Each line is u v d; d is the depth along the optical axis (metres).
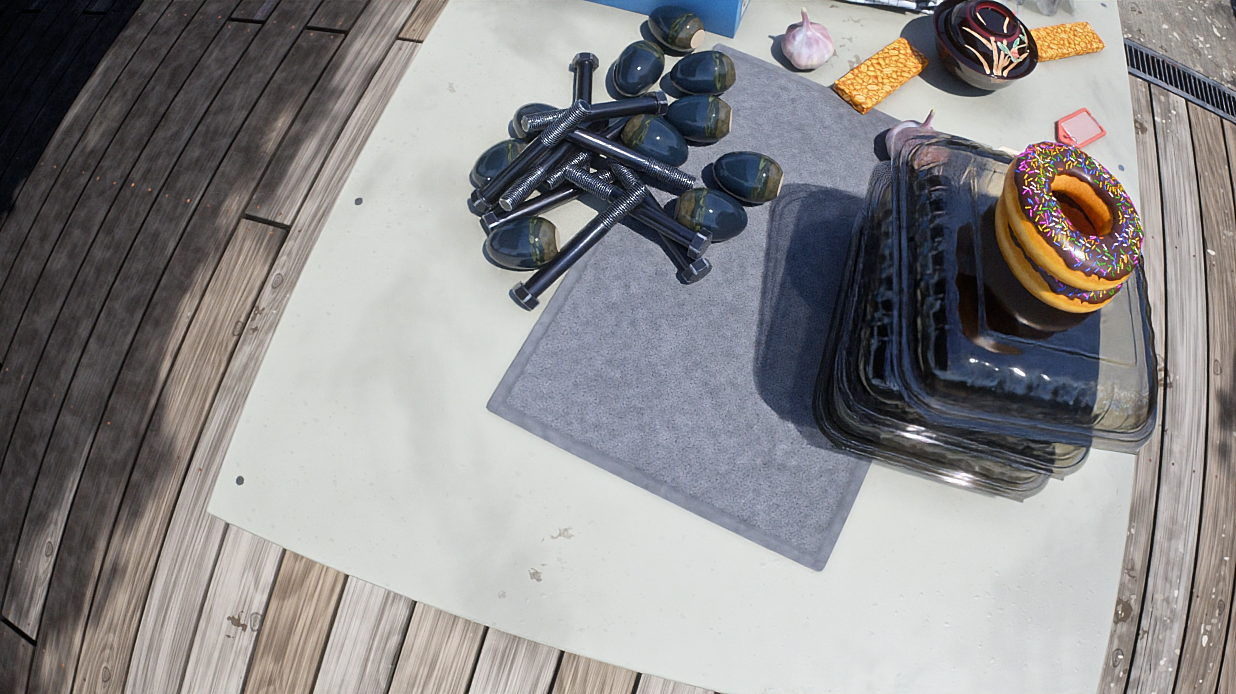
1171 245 1.731
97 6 2.024
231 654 1.356
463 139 0.764
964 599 0.611
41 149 1.806
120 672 1.318
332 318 0.694
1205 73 1.975
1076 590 0.611
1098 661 0.587
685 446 0.654
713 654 0.597
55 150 1.802
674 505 0.640
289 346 0.683
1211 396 1.584
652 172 0.711
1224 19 2.093
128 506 1.454
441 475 0.645
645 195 0.677
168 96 1.855
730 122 0.736
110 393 1.551
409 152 0.759
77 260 1.670
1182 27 2.047
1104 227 0.448
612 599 0.612
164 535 1.443
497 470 0.648
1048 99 0.805
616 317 0.693
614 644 0.599
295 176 1.751
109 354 1.580
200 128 1.810
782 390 0.672
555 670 1.433
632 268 0.710
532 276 0.711
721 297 0.702
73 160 1.786
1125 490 0.644
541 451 0.654
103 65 1.916
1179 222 1.758
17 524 1.417
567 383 0.671
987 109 0.794
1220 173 1.828
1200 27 2.059
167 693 1.312
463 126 0.770
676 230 0.681
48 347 1.582
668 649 0.598
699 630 0.604
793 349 0.685
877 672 0.590
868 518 0.637
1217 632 1.376
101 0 2.034
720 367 0.679
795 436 0.658
